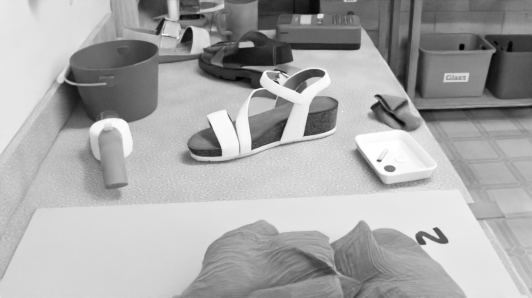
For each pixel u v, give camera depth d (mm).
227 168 860
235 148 864
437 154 881
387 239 630
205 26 1578
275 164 866
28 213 766
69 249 684
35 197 801
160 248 685
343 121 989
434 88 2880
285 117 908
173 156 896
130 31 1216
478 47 2971
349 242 584
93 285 628
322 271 537
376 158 866
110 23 1382
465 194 781
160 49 1250
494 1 3015
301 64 1237
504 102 2866
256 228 639
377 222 723
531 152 2689
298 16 1361
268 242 598
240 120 872
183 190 809
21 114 858
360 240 578
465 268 640
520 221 2208
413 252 610
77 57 1024
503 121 2989
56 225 728
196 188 813
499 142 2785
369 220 727
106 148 797
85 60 1045
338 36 1296
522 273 1941
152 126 991
